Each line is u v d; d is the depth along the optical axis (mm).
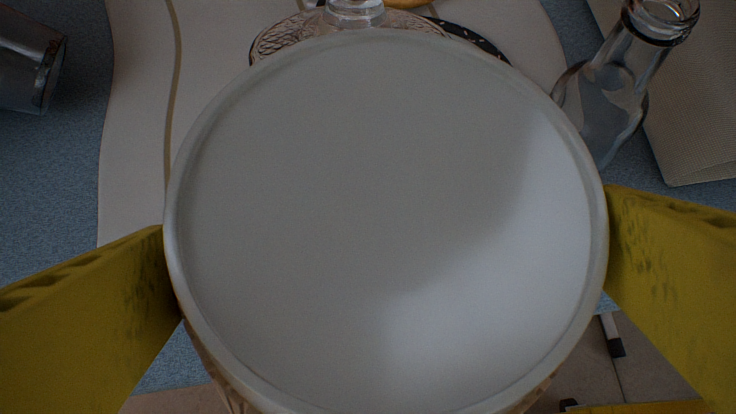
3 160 376
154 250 90
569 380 1127
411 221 85
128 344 78
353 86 96
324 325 77
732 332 57
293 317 77
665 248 71
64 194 363
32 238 352
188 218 84
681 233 66
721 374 60
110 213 355
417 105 95
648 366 1131
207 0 424
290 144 90
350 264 81
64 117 388
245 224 84
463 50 99
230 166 88
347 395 73
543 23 401
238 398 85
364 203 86
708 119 331
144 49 408
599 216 84
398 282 80
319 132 92
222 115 92
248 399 82
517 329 78
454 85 97
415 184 88
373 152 90
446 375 75
